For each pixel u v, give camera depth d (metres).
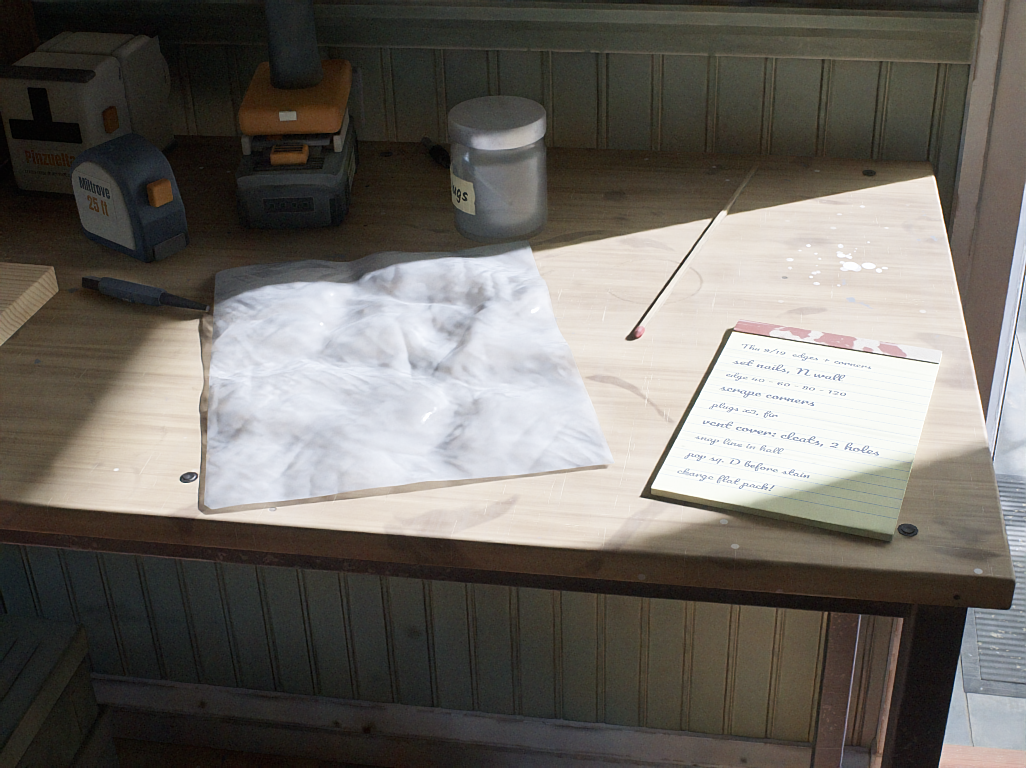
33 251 1.032
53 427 0.831
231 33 1.189
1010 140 1.117
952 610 0.730
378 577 1.480
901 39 1.100
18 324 0.932
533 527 0.737
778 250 0.996
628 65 1.153
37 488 0.780
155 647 1.590
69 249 1.032
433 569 0.776
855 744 1.495
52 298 0.969
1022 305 2.668
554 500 0.757
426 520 0.745
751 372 0.852
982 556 0.706
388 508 0.755
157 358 0.895
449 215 1.060
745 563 0.710
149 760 1.569
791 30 1.105
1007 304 1.192
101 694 1.615
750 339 0.885
